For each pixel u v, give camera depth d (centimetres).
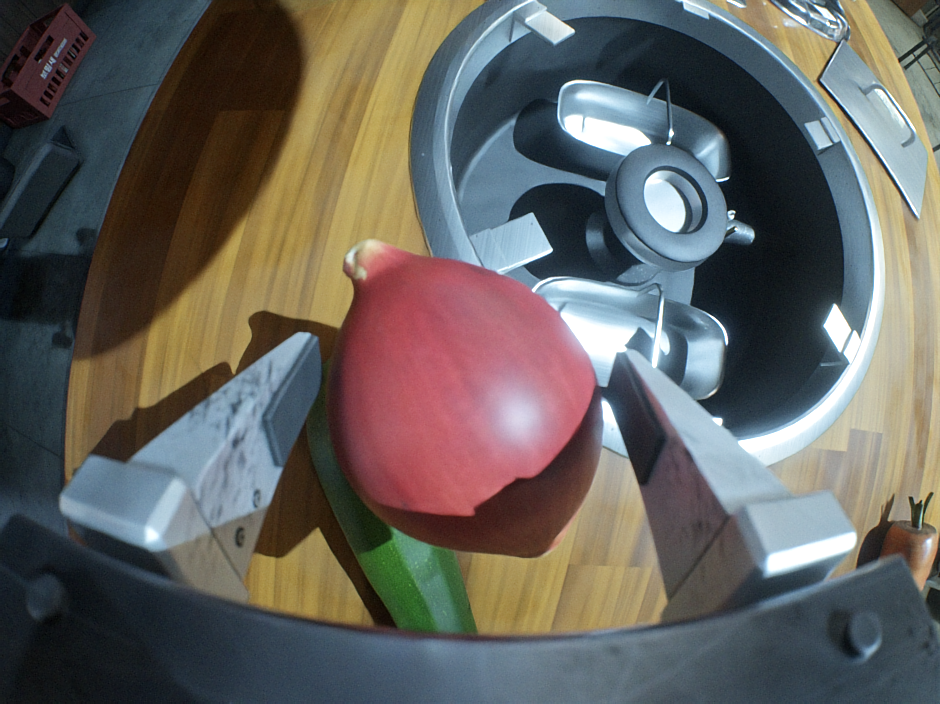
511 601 21.2
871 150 24.9
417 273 10.0
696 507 6.2
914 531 18.2
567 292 37.8
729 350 40.2
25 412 87.7
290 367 9.1
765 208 38.1
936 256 24.6
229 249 22.0
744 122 34.0
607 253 39.1
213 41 23.2
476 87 29.2
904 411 23.1
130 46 98.4
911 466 22.8
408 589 17.0
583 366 9.8
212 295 21.8
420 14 23.7
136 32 99.0
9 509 84.1
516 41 28.1
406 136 22.9
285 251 22.2
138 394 21.2
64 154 78.1
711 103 35.3
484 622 21.0
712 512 5.7
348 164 22.6
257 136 22.6
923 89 117.8
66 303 91.1
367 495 9.5
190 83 22.8
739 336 40.3
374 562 16.9
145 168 22.2
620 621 21.2
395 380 8.6
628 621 21.3
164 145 22.4
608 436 21.8
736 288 40.7
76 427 20.8
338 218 22.4
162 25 99.4
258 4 23.5
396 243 22.4
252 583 20.7
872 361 23.2
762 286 40.3
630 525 21.7
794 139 29.6
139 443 21.0
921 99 115.9
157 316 21.6
